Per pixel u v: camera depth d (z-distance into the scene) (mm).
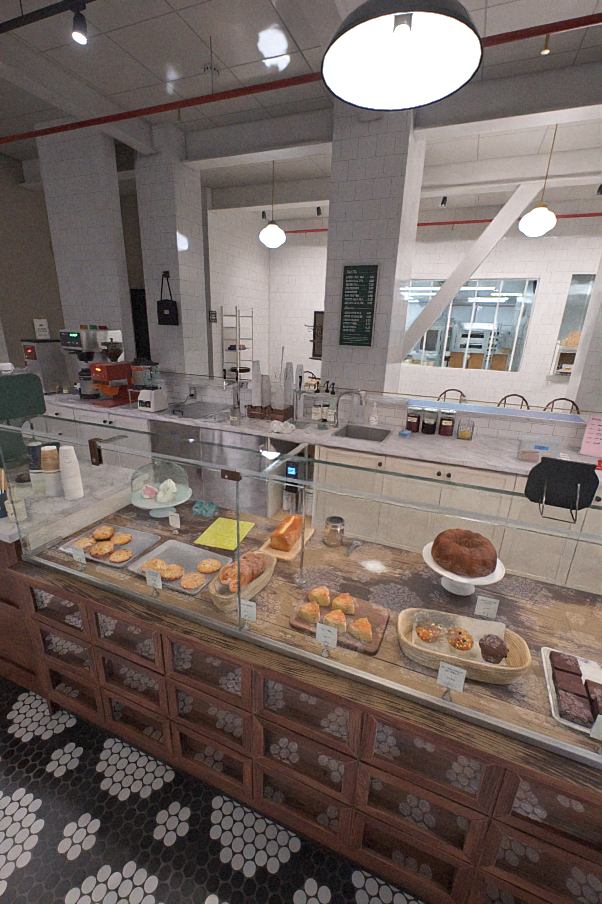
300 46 2751
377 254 3492
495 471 2570
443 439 3063
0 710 1811
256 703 1222
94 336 3785
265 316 7909
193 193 4320
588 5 2329
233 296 6746
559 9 2364
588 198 5659
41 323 5483
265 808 1371
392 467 2831
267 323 8032
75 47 2840
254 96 3378
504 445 2958
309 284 7541
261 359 8026
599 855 910
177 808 1470
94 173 3897
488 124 3110
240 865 1322
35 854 1333
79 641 1515
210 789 1533
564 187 5260
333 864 1332
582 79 2860
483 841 1040
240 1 2382
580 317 9079
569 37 2585
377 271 3520
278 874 1303
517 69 2918
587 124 3654
